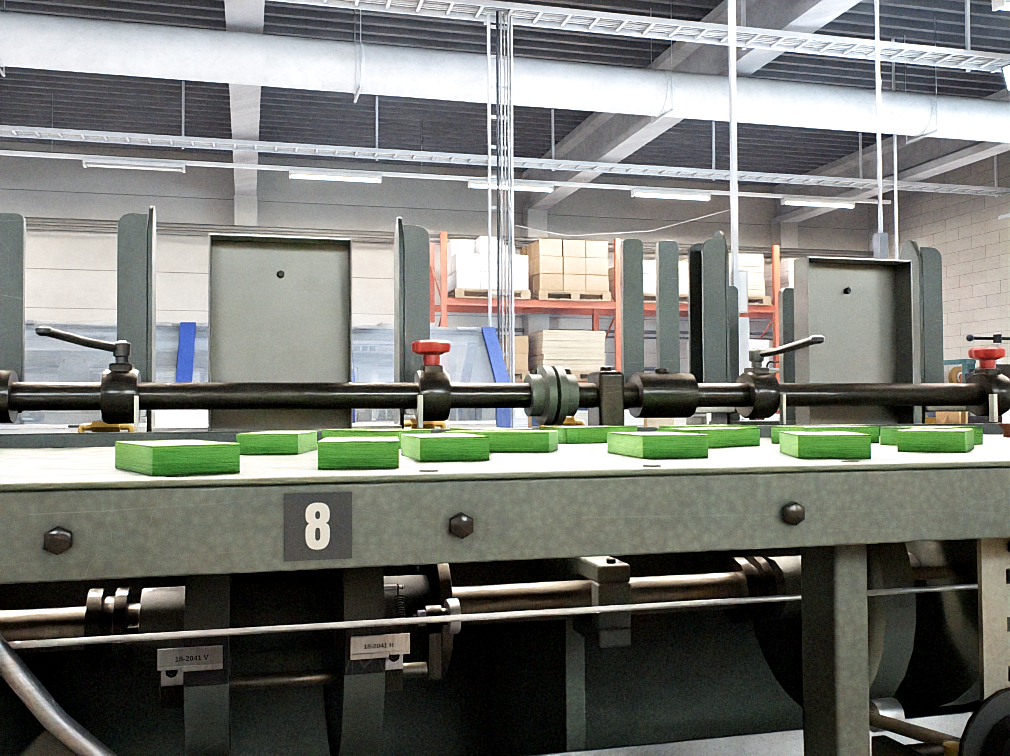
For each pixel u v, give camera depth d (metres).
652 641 1.529
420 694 1.434
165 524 0.446
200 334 6.769
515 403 0.974
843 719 0.594
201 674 0.790
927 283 1.220
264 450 0.678
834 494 0.535
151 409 0.894
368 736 0.854
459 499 0.481
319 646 0.933
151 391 0.885
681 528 0.511
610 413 0.987
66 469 0.525
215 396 0.898
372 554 0.470
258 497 0.457
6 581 0.429
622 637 0.983
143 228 0.986
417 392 0.947
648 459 0.595
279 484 0.461
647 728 1.523
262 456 0.658
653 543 0.507
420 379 0.942
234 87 10.101
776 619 1.151
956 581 1.042
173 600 0.898
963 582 1.032
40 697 0.499
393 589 0.911
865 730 0.597
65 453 0.720
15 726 1.231
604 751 1.034
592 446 0.799
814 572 0.617
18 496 0.431
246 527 0.455
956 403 1.108
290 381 0.987
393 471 0.494
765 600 0.686
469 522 0.477
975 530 0.557
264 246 0.985
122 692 1.331
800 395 1.052
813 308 1.142
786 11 8.748
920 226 17.003
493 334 6.992
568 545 0.495
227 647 0.794
